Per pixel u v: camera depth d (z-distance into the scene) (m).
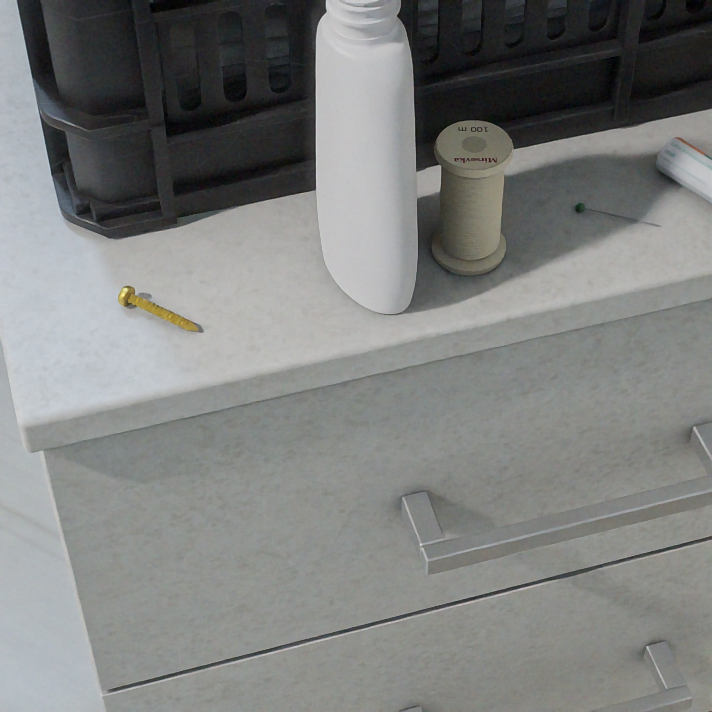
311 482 0.652
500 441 0.668
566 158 0.660
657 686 0.860
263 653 0.733
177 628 0.699
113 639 0.691
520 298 0.609
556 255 0.623
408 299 0.599
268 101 0.617
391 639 0.753
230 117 0.615
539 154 0.662
